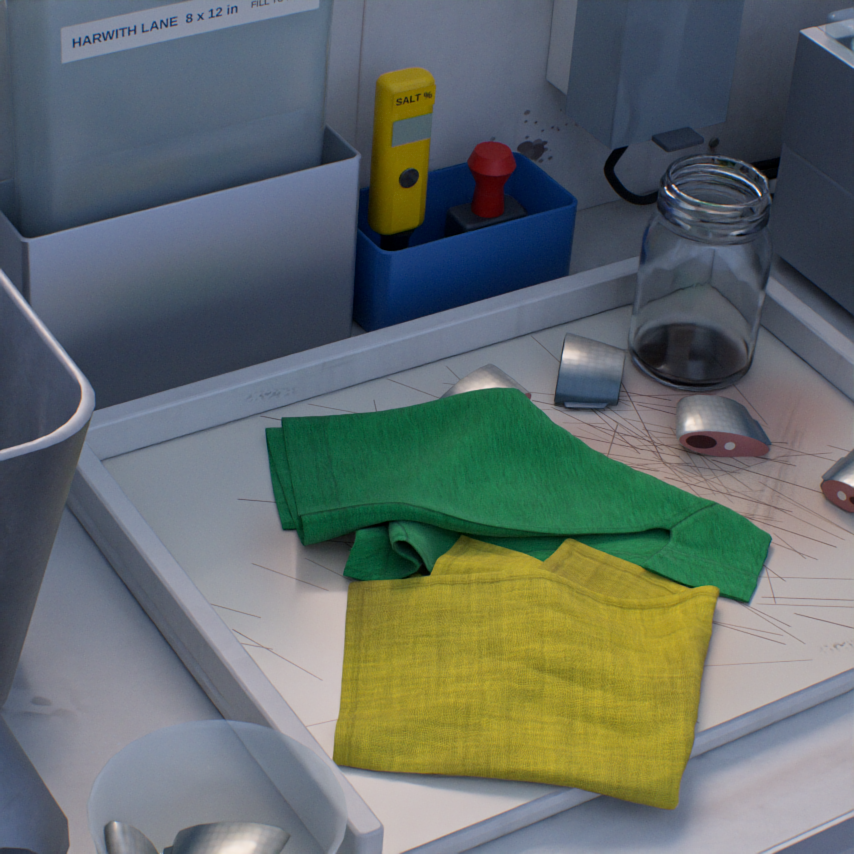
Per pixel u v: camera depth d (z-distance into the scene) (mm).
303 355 1347
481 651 1167
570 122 1533
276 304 1382
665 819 1121
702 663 1174
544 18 1467
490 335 1408
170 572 1181
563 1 1451
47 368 819
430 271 1422
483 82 1471
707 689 1173
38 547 812
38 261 1266
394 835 1076
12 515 787
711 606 1210
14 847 847
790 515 1296
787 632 1213
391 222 1420
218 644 1139
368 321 1437
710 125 1608
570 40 1457
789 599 1235
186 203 1300
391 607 1199
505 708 1134
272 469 1295
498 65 1469
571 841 1105
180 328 1351
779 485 1318
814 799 1138
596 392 1364
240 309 1368
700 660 1172
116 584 1237
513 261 1457
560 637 1169
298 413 1344
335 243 1379
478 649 1169
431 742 1117
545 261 1473
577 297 1431
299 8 1276
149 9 1222
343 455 1306
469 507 1265
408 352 1378
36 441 770
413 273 1416
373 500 1264
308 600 1210
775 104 1632
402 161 1396
